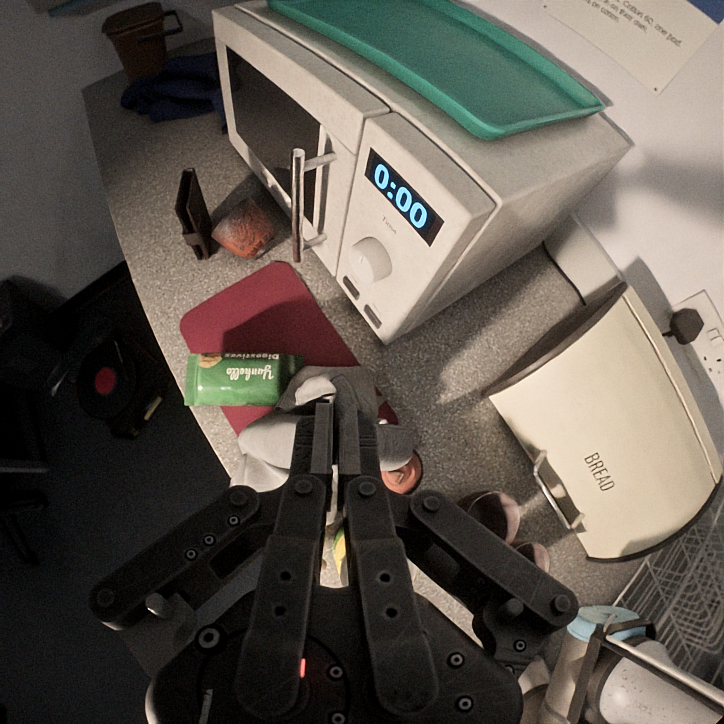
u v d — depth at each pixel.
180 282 0.435
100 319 0.900
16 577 0.825
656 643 0.165
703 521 0.422
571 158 0.242
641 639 0.177
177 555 0.069
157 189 0.477
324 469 0.102
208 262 0.450
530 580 0.068
